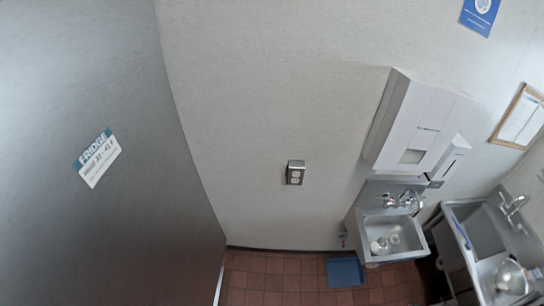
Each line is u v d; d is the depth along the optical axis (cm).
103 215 30.1
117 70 31.1
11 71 9.7
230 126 67.8
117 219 34.3
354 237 88.8
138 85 39.3
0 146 9.8
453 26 34.7
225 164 81.8
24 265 11.3
